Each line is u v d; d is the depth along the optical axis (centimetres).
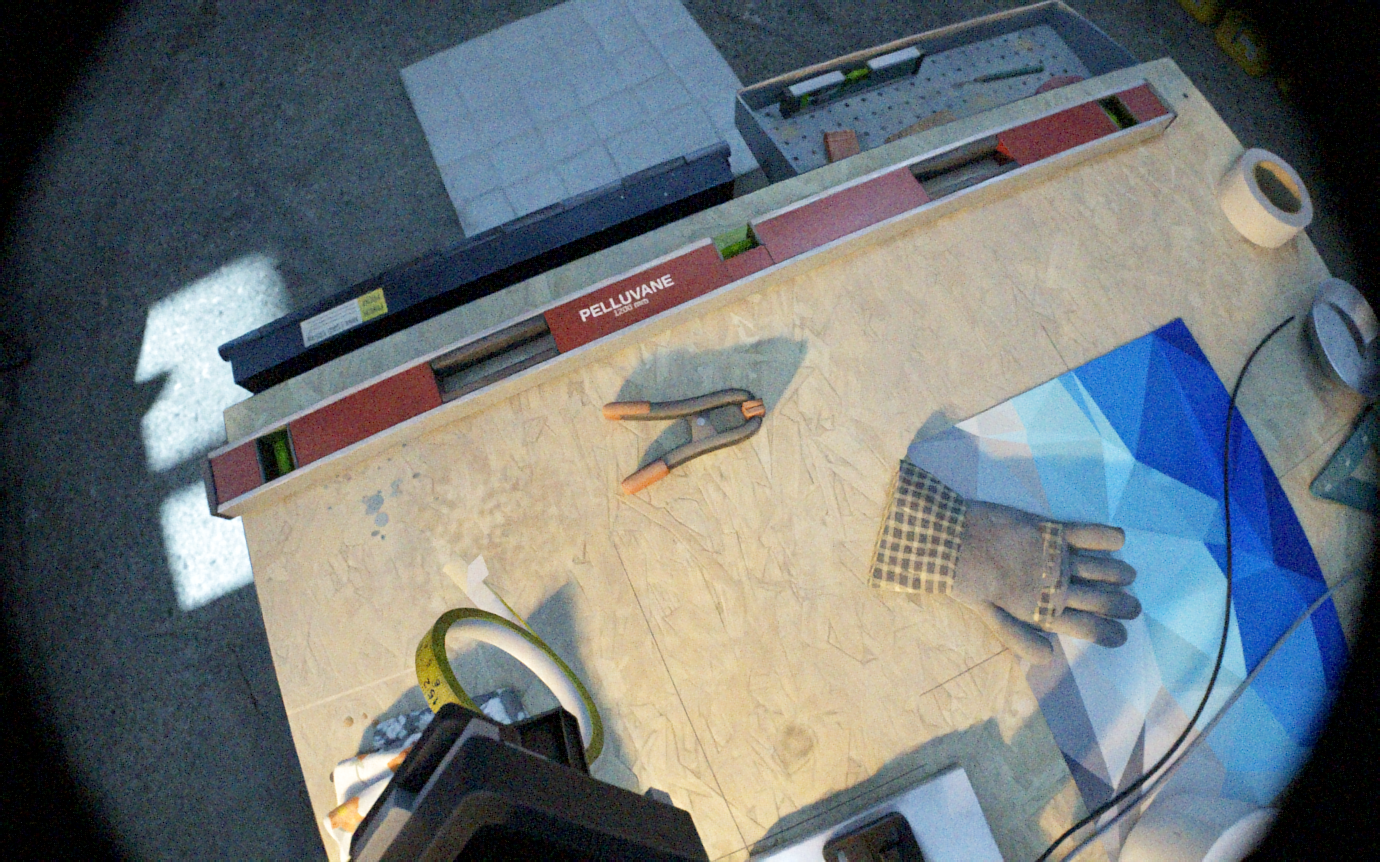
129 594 152.9
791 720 52.8
